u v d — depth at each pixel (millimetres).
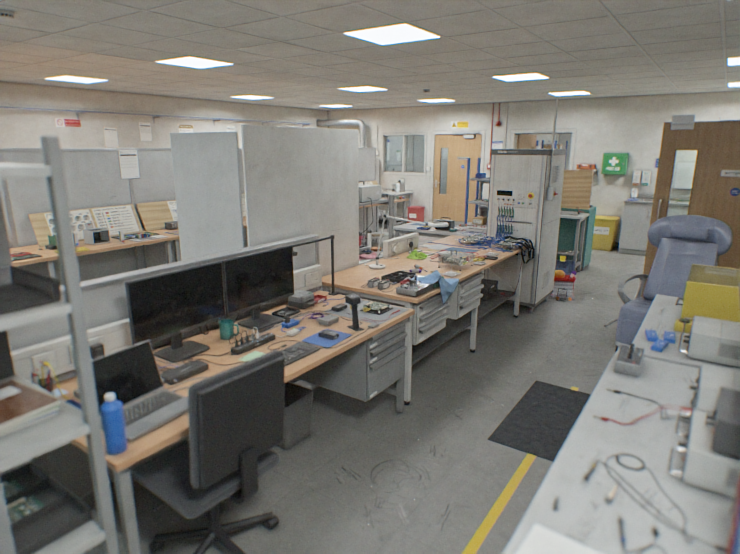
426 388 3832
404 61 5124
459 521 2475
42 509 1765
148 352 2155
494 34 3879
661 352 2475
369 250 4855
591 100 8913
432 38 4022
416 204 11316
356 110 11712
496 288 5325
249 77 6330
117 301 2486
